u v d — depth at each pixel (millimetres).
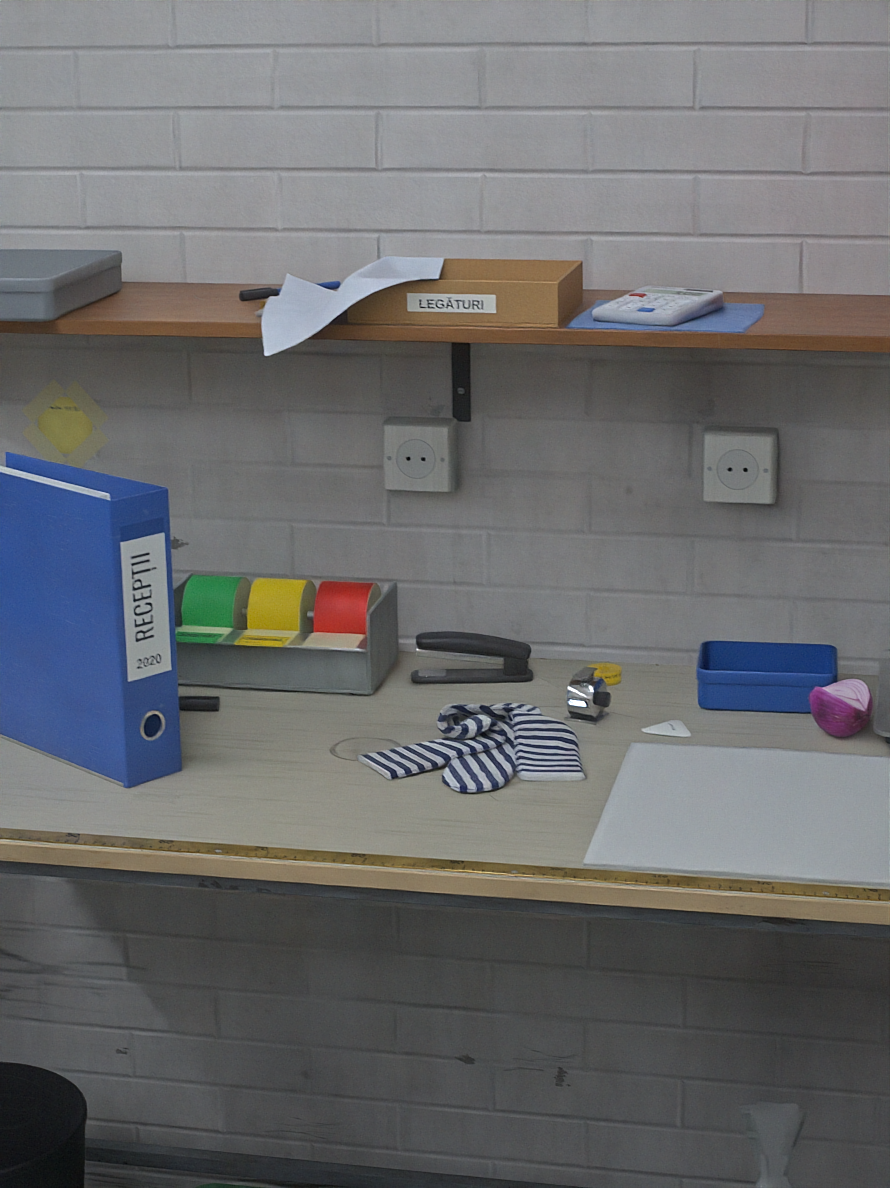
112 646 2423
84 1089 3269
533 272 2691
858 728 2566
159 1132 3263
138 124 2860
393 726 2645
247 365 2918
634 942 3025
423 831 2333
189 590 2831
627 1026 3061
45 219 2921
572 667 2848
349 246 2847
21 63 2870
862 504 2800
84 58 2851
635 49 2707
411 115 2785
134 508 2396
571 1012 3073
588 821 2352
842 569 2828
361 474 2926
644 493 2854
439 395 2875
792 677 2650
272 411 2927
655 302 2561
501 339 2531
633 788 2431
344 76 2789
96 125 2872
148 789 2459
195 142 2851
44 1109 3000
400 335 2554
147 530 2414
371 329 2559
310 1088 3190
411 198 2813
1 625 2572
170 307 2704
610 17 2703
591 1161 3129
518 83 2747
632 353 2809
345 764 2525
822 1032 3004
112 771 2473
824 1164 3056
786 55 2672
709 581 2868
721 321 2541
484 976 3085
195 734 2628
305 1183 3235
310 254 2860
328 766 2520
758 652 2773
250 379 2922
